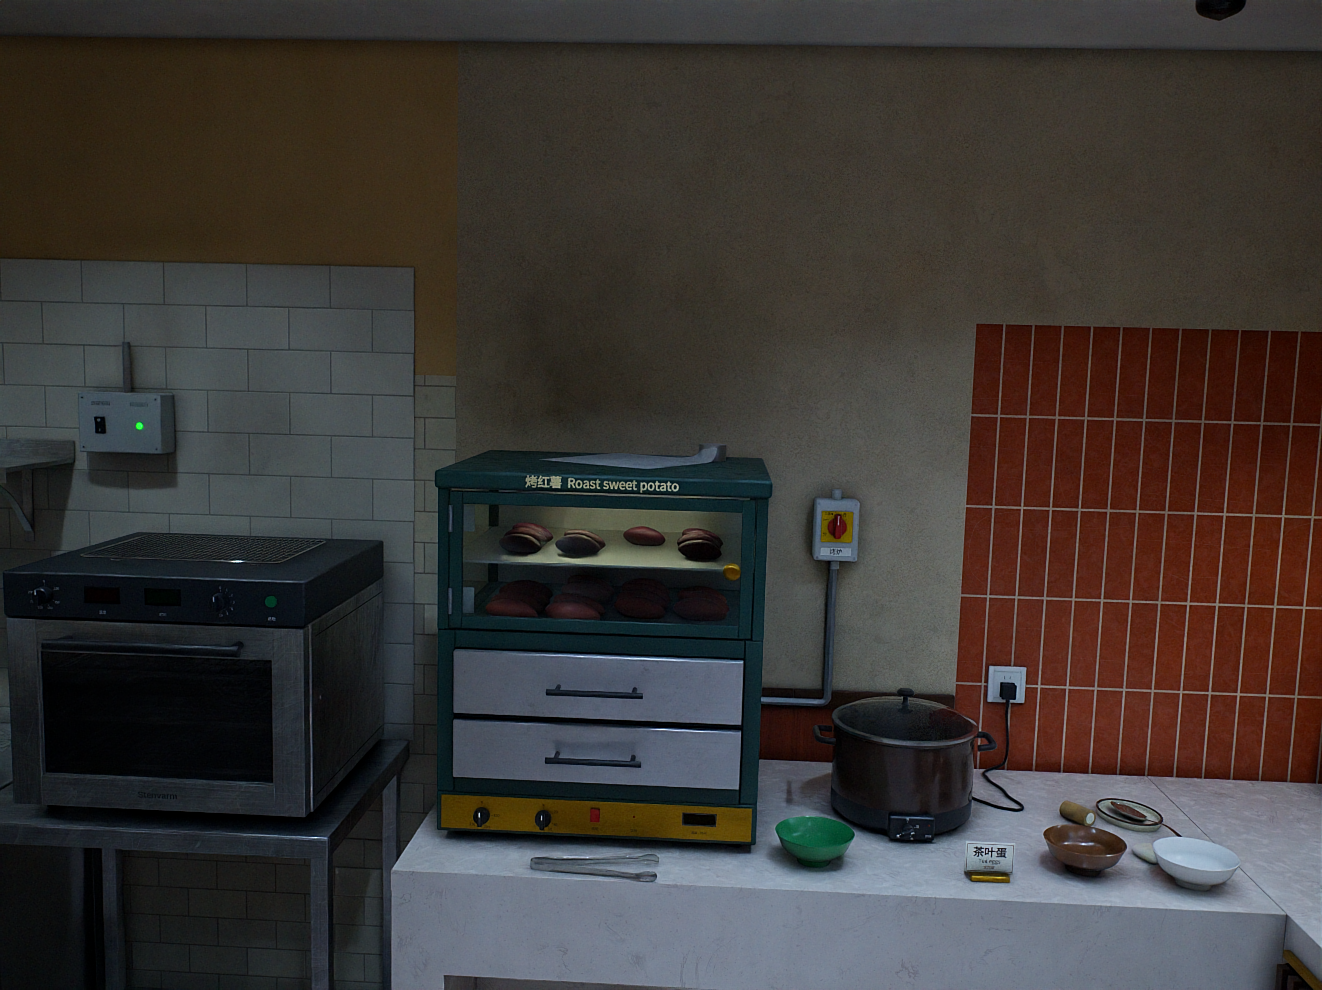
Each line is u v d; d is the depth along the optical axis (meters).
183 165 2.768
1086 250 2.674
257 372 2.812
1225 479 2.716
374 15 2.512
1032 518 2.751
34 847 2.659
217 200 2.773
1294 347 2.673
